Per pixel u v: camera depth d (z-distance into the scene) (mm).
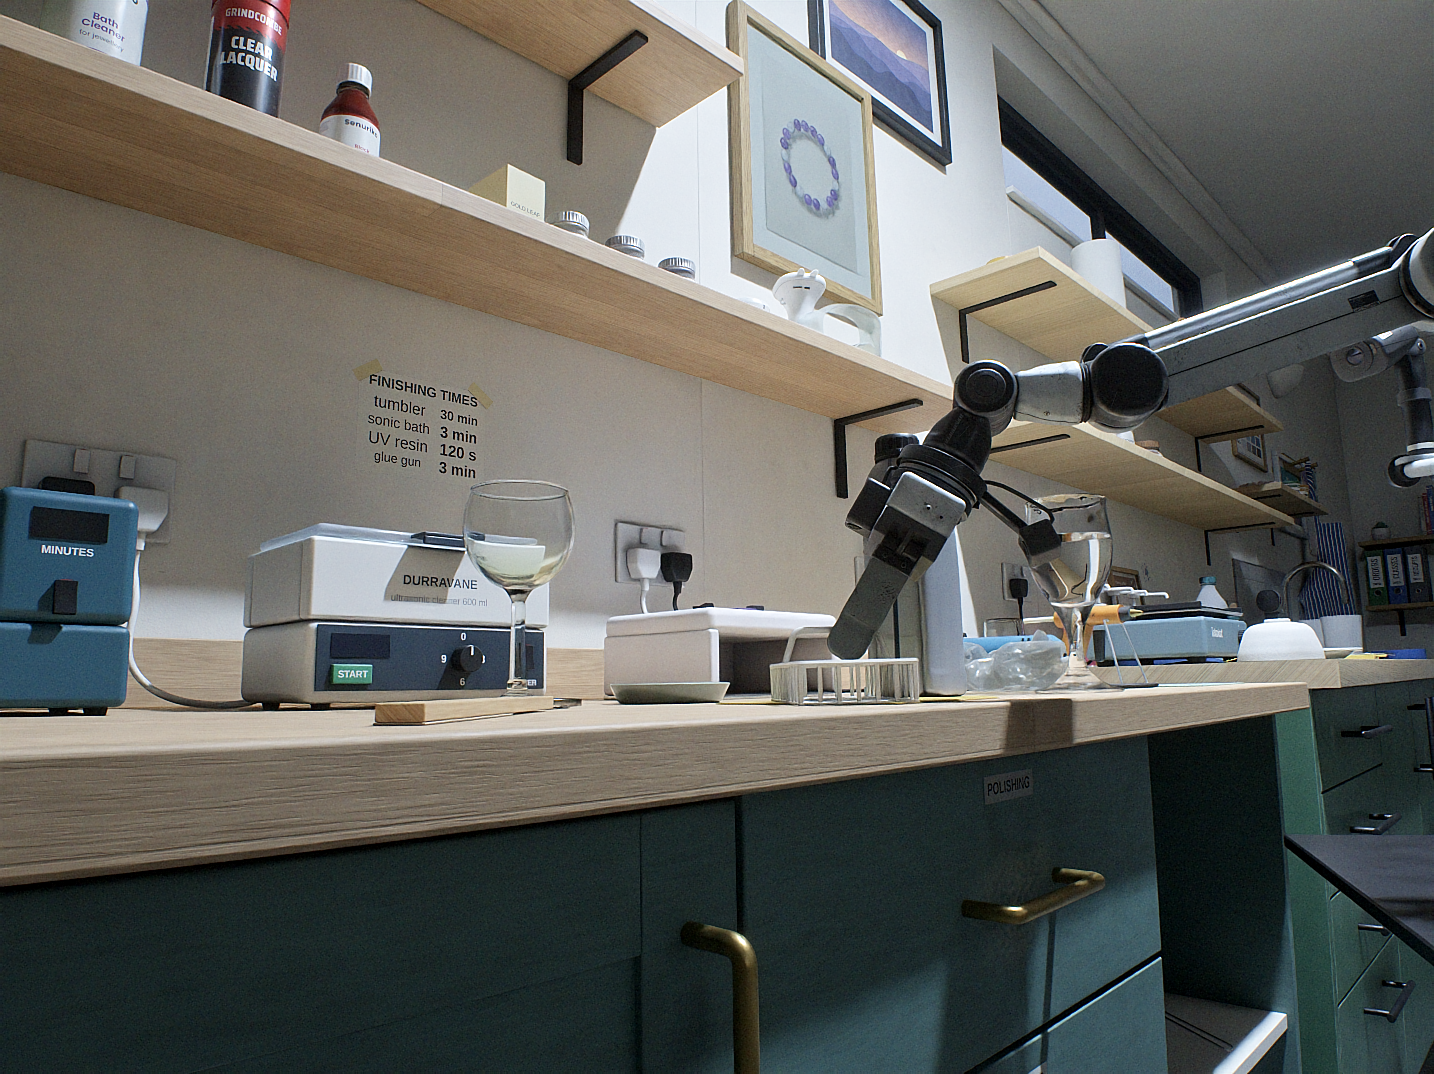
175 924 270
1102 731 704
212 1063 272
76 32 675
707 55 1151
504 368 1076
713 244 1365
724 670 1144
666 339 1154
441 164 1047
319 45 955
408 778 308
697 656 926
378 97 999
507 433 1068
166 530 791
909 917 533
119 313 792
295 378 899
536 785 343
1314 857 728
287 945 293
